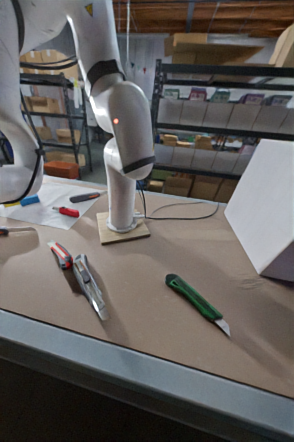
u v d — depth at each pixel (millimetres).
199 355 267
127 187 440
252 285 396
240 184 610
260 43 5875
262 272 417
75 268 381
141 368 248
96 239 500
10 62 209
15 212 594
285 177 393
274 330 310
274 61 1466
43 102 2751
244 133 1663
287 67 1330
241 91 6753
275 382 245
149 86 7340
